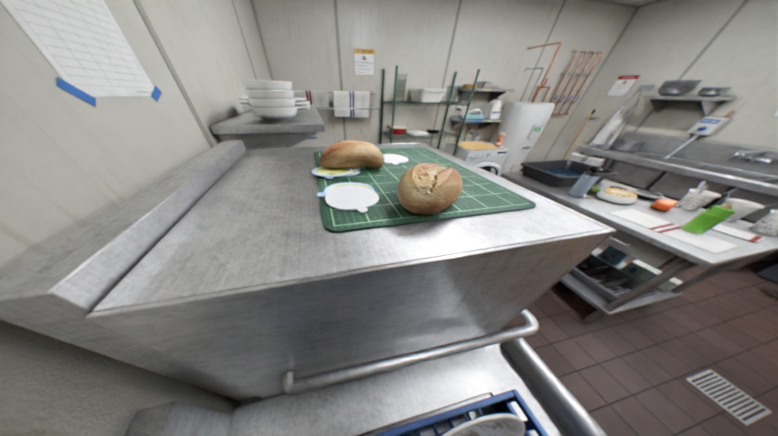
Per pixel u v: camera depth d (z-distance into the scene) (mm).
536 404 494
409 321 370
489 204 371
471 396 505
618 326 1412
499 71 2676
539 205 376
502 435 389
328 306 266
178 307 201
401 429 395
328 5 1945
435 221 325
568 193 1439
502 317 493
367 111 2499
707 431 976
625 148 2595
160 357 272
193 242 273
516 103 2676
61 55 304
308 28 2017
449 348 463
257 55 1708
